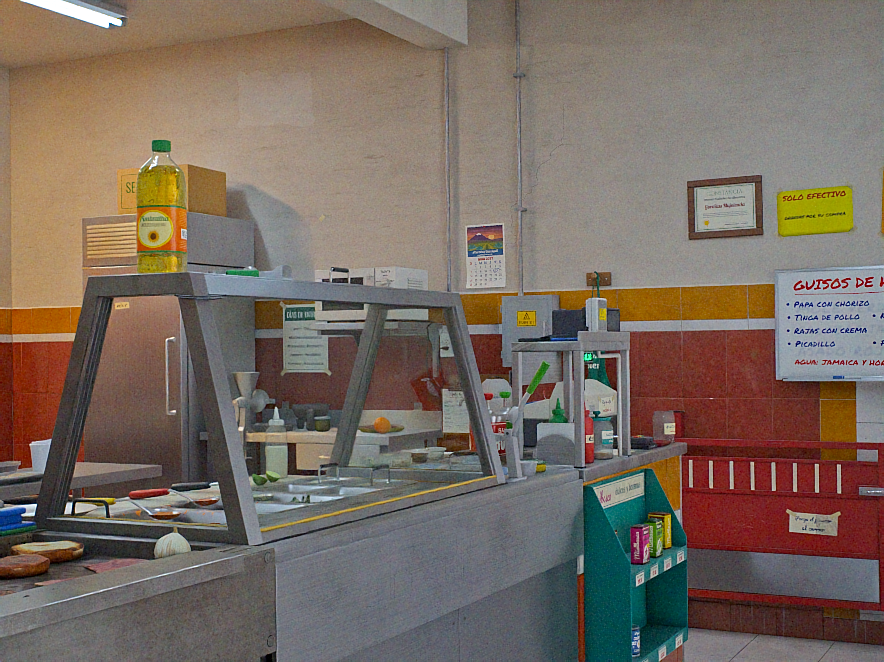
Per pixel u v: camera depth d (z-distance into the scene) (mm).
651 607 4310
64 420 2538
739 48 5668
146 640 1980
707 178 5732
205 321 2400
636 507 4235
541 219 6096
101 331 2530
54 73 7492
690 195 5747
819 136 5511
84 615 1858
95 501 2602
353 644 2549
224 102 6938
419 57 6396
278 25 6693
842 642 5443
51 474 2553
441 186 6339
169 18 6530
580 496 3716
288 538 2441
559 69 6055
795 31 5558
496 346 6194
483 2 6236
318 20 6601
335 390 6608
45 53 7265
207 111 6990
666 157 5818
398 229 6449
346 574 2529
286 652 2335
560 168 6052
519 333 6031
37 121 7552
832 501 5407
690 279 5767
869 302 5401
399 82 6447
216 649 2139
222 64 6945
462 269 6286
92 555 2426
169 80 7108
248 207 6866
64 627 1821
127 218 6395
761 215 5603
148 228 2458
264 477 3621
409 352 6412
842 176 5468
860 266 5415
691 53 5766
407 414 6395
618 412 4151
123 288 2470
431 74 6365
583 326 4094
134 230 6375
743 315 5651
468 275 6271
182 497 3151
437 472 3422
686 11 5777
